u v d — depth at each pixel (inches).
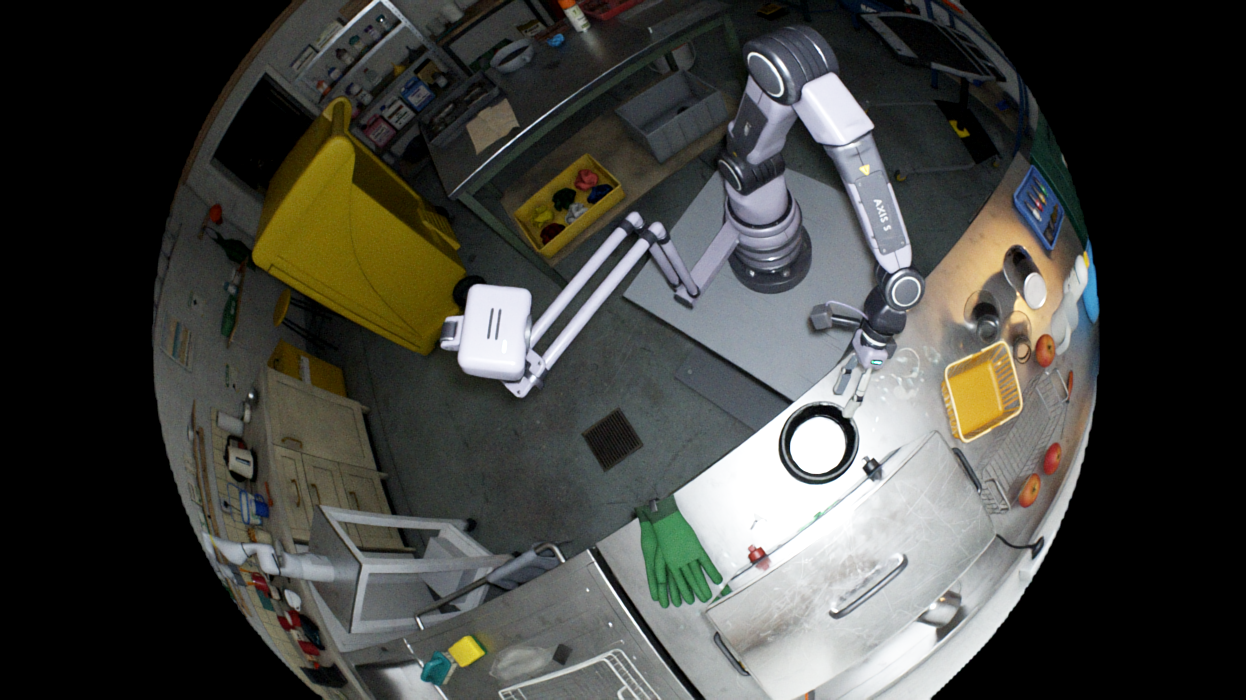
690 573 26.50
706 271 33.29
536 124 53.24
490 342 16.62
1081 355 17.38
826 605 14.98
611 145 82.62
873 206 15.35
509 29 112.51
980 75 34.92
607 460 70.24
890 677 16.04
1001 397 22.03
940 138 64.84
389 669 40.41
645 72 101.52
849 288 36.00
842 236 37.77
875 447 25.93
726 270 41.19
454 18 92.95
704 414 67.20
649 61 54.22
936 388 25.24
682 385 70.13
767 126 18.91
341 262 64.90
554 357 22.57
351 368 105.79
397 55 97.92
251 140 286.93
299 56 65.12
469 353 16.29
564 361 79.75
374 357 102.52
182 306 56.93
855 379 28.08
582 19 56.91
